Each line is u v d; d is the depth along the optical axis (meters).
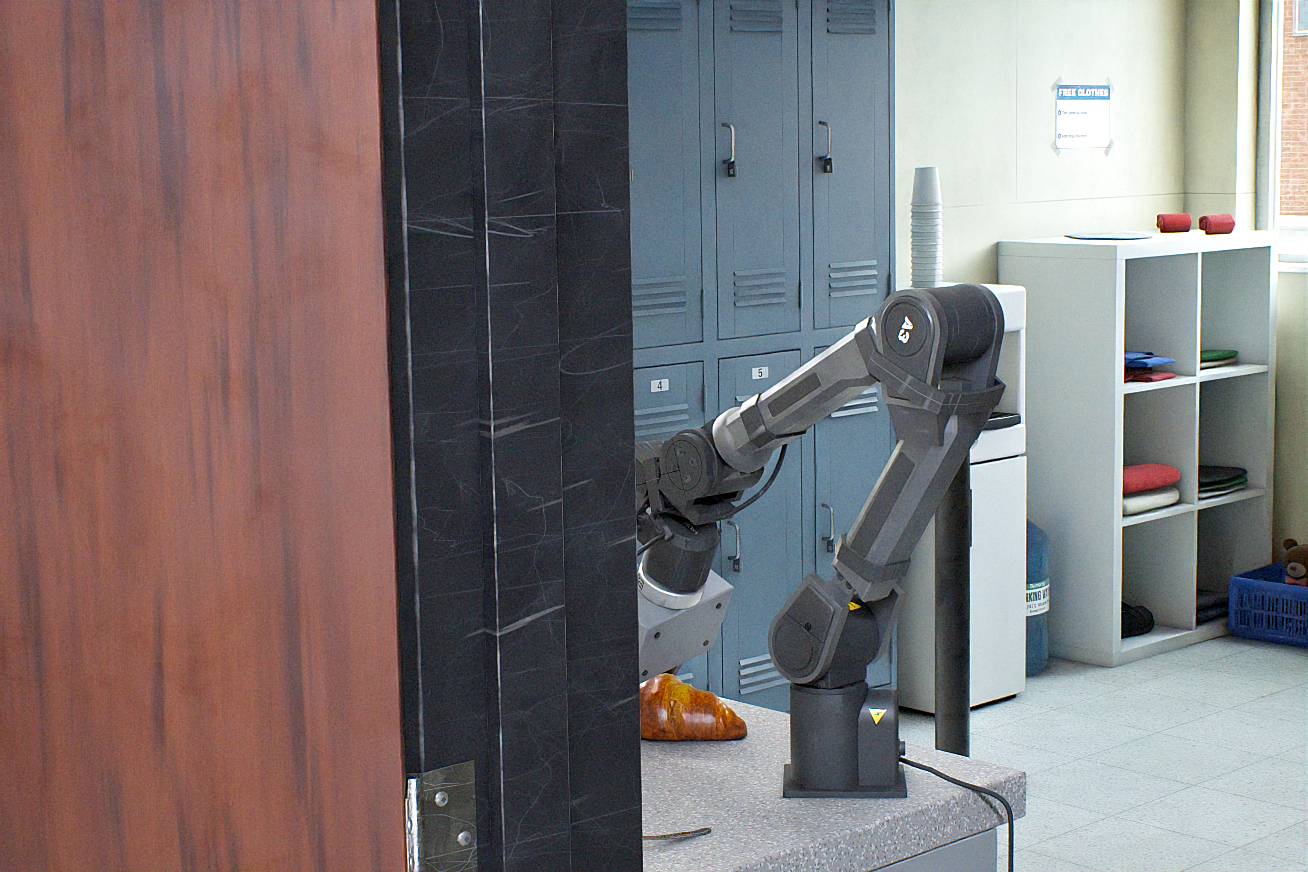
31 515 1.145
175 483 1.150
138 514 1.150
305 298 1.143
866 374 1.759
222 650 1.163
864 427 5.253
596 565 1.313
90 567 1.152
